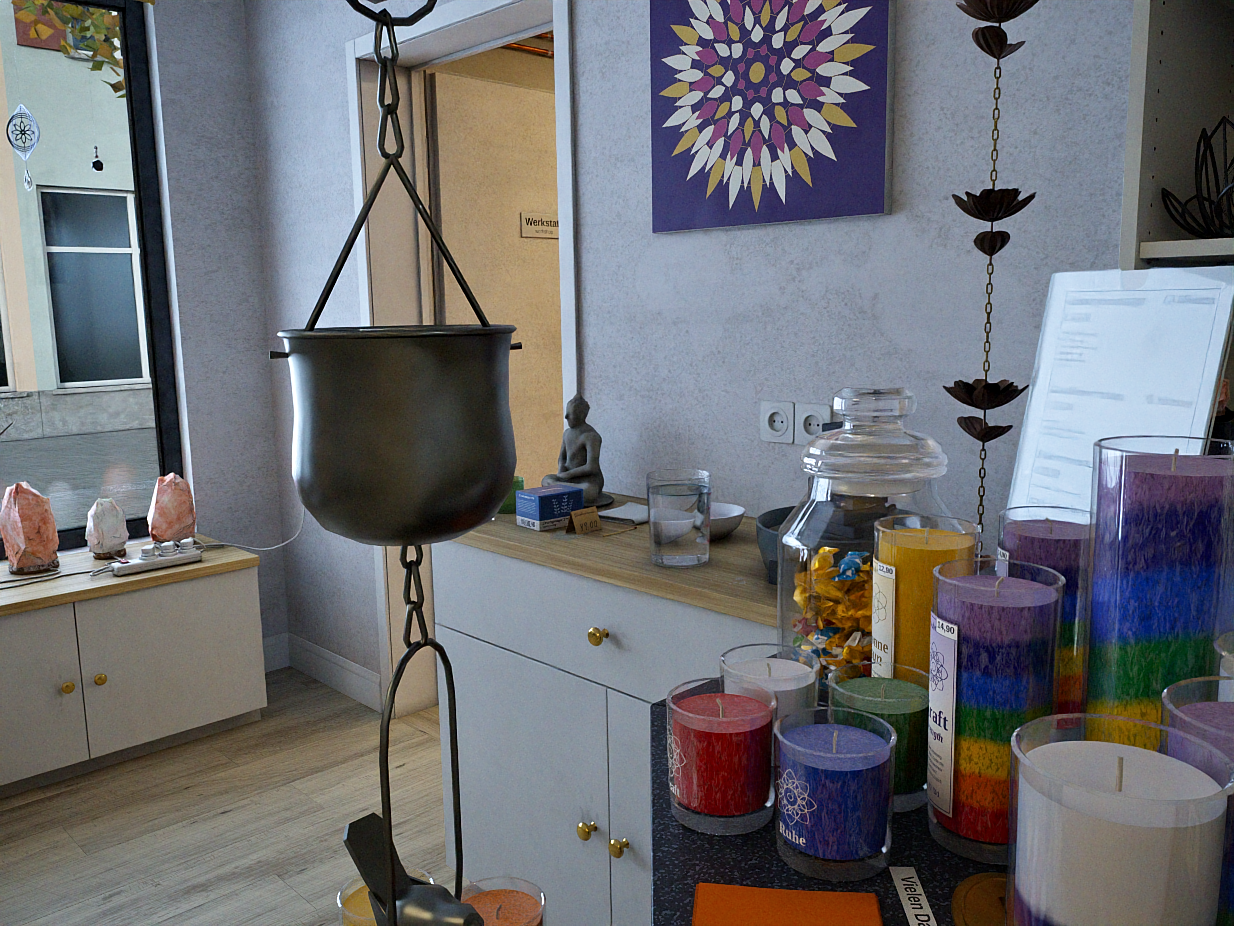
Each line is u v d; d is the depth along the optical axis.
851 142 1.788
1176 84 1.210
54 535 2.987
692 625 1.608
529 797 1.983
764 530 1.583
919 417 1.786
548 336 3.536
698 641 1.603
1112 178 1.510
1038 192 1.590
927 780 0.532
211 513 3.491
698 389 2.149
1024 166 1.601
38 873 2.387
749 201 1.963
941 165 1.700
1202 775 0.311
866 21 1.739
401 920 0.338
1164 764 0.321
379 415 0.285
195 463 3.435
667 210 2.118
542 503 1.980
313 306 3.303
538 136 3.417
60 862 2.433
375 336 0.279
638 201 2.208
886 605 0.612
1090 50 1.511
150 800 2.733
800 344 1.948
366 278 3.022
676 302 2.164
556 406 3.595
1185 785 0.307
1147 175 1.175
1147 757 0.326
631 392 2.295
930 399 1.766
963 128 1.665
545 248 3.487
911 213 1.750
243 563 3.088
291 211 3.331
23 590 2.780
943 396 1.748
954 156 1.682
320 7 3.050
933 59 1.688
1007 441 1.676
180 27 3.262
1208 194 1.214
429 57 2.922
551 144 3.463
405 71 3.035
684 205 2.083
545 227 3.472
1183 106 1.233
